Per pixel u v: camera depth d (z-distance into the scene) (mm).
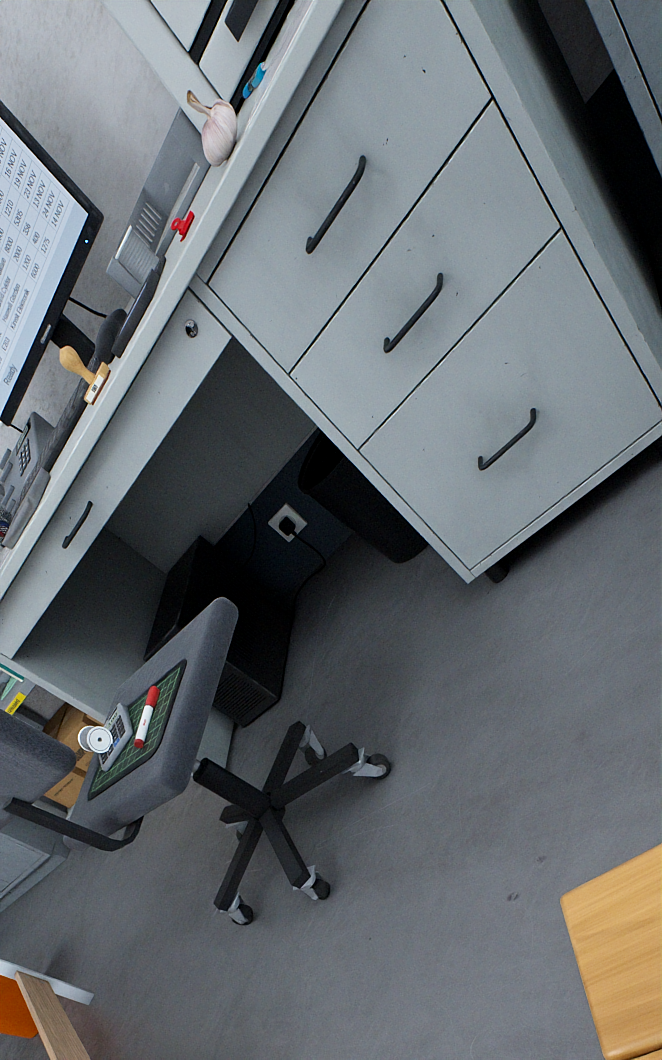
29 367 1616
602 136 1392
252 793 1522
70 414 1430
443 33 846
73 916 2694
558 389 1123
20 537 1443
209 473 1912
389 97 888
